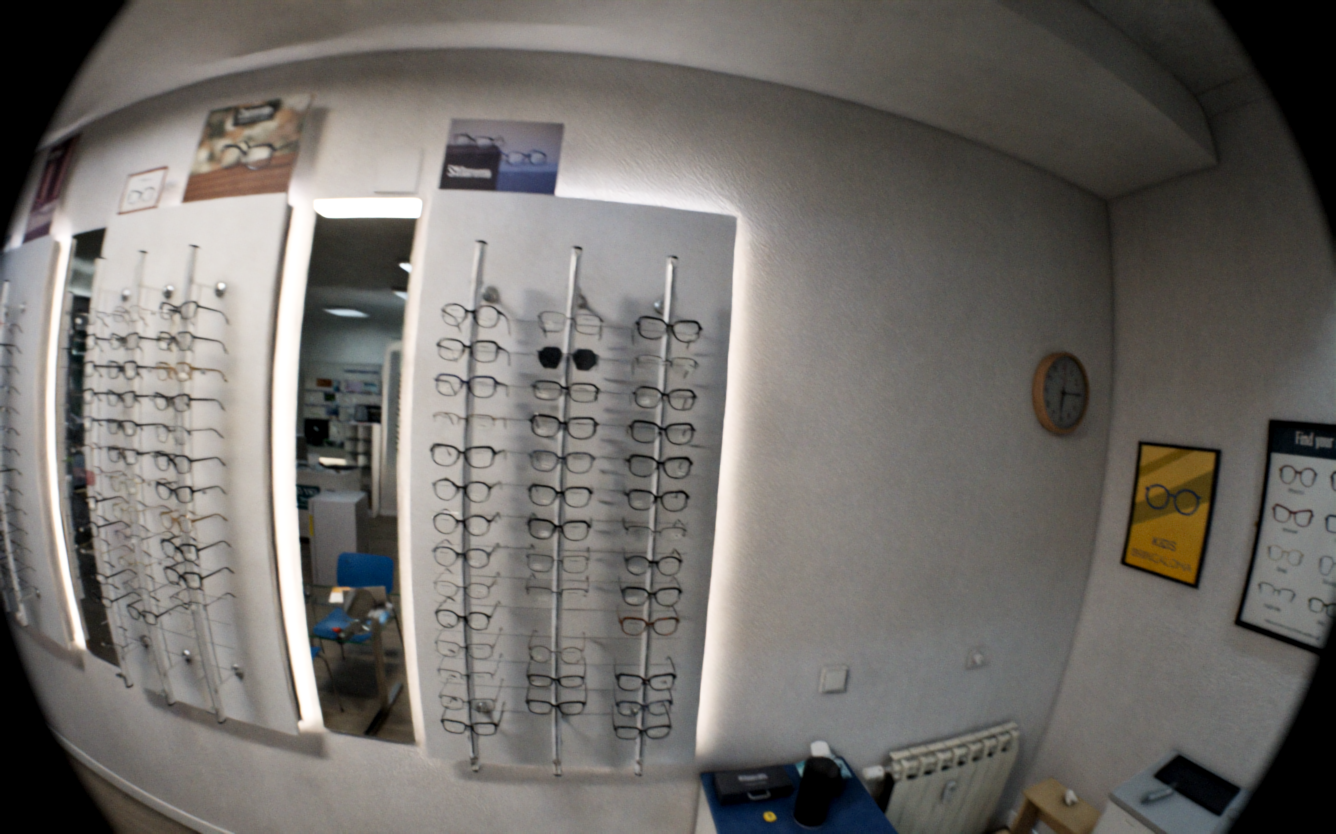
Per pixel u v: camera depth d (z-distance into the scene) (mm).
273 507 1121
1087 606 1584
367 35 1022
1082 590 1607
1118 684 1345
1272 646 735
